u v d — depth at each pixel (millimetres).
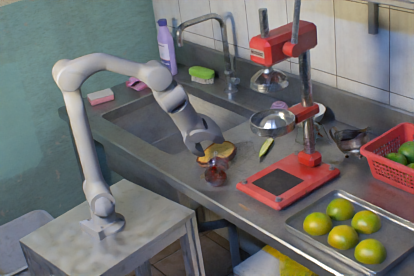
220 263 2761
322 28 1903
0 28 2243
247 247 2783
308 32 1522
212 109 2331
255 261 2028
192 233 1773
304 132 1685
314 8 1896
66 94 1534
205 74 2352
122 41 2587
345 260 1378
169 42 2424
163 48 2441
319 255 1424
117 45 2578
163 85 1581
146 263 2059
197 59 2480
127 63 1543
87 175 1628
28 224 2449
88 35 2480
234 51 2298
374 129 1874
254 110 2129
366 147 1654
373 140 1676
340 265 1384
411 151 1660
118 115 2298
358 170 1720
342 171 1726
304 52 1571
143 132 2397
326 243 1453
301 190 1629
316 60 1980
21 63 2338
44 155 2522
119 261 1583
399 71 1733
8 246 2418
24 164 2477
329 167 1698
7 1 2228
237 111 2205
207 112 2366
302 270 1916
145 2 2598
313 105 1647
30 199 2542
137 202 1815
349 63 1873
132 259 1616
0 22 2236
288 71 2107
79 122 1552
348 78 1900
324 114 2025
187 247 1778
